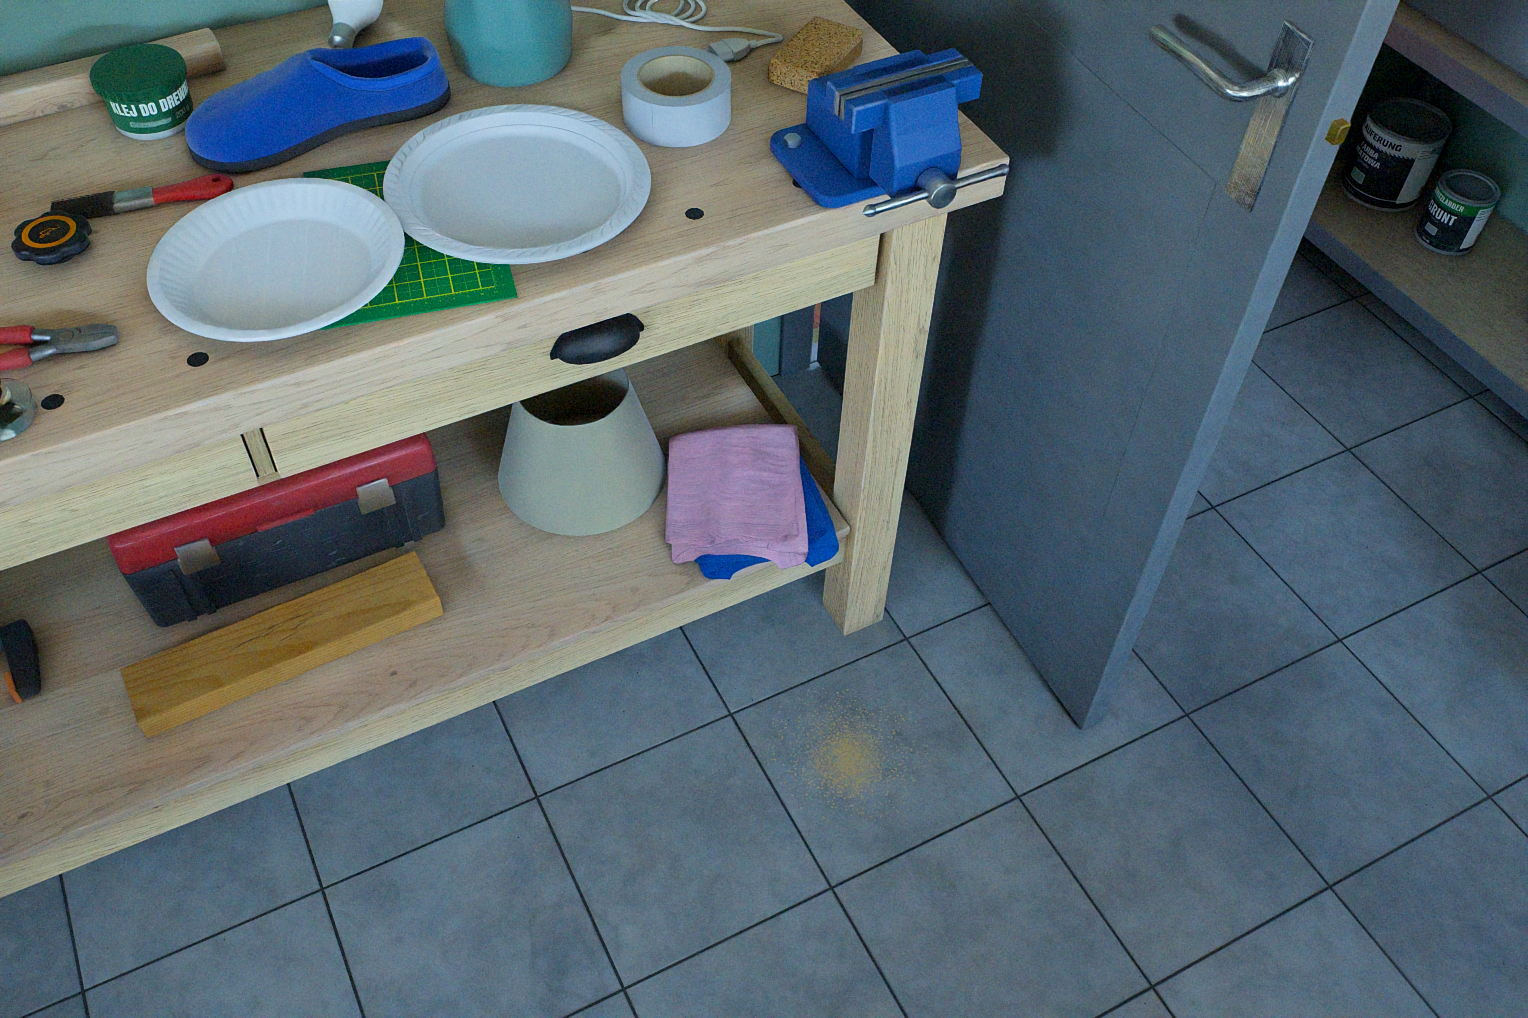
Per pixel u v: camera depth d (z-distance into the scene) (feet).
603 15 5.121
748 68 4.905
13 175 4.375
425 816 6.005
